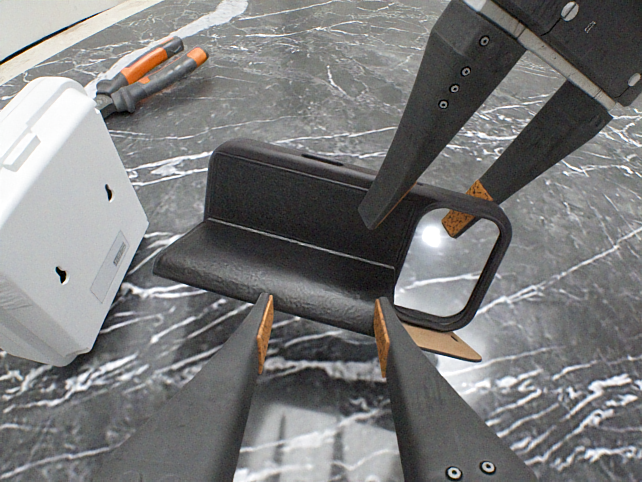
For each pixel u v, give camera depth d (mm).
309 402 235
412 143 145
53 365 238
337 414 231
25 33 485
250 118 399
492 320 273
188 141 374
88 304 223
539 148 173
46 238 181
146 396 231
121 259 256
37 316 185
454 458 80
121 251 255
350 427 227
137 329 257
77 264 209
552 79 483
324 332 263
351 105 419
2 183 158
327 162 194
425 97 134
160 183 339
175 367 243
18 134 169
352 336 262
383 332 131
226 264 176
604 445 221
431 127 136
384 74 462
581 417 232
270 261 181
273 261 182
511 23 115
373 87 443
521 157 181
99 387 232
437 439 85
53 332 200
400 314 213
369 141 384
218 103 413
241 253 182
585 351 260
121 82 402
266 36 510
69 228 198
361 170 186
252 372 116
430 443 84
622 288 292
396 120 407
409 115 144
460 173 362
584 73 145
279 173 188
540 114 174
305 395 237
